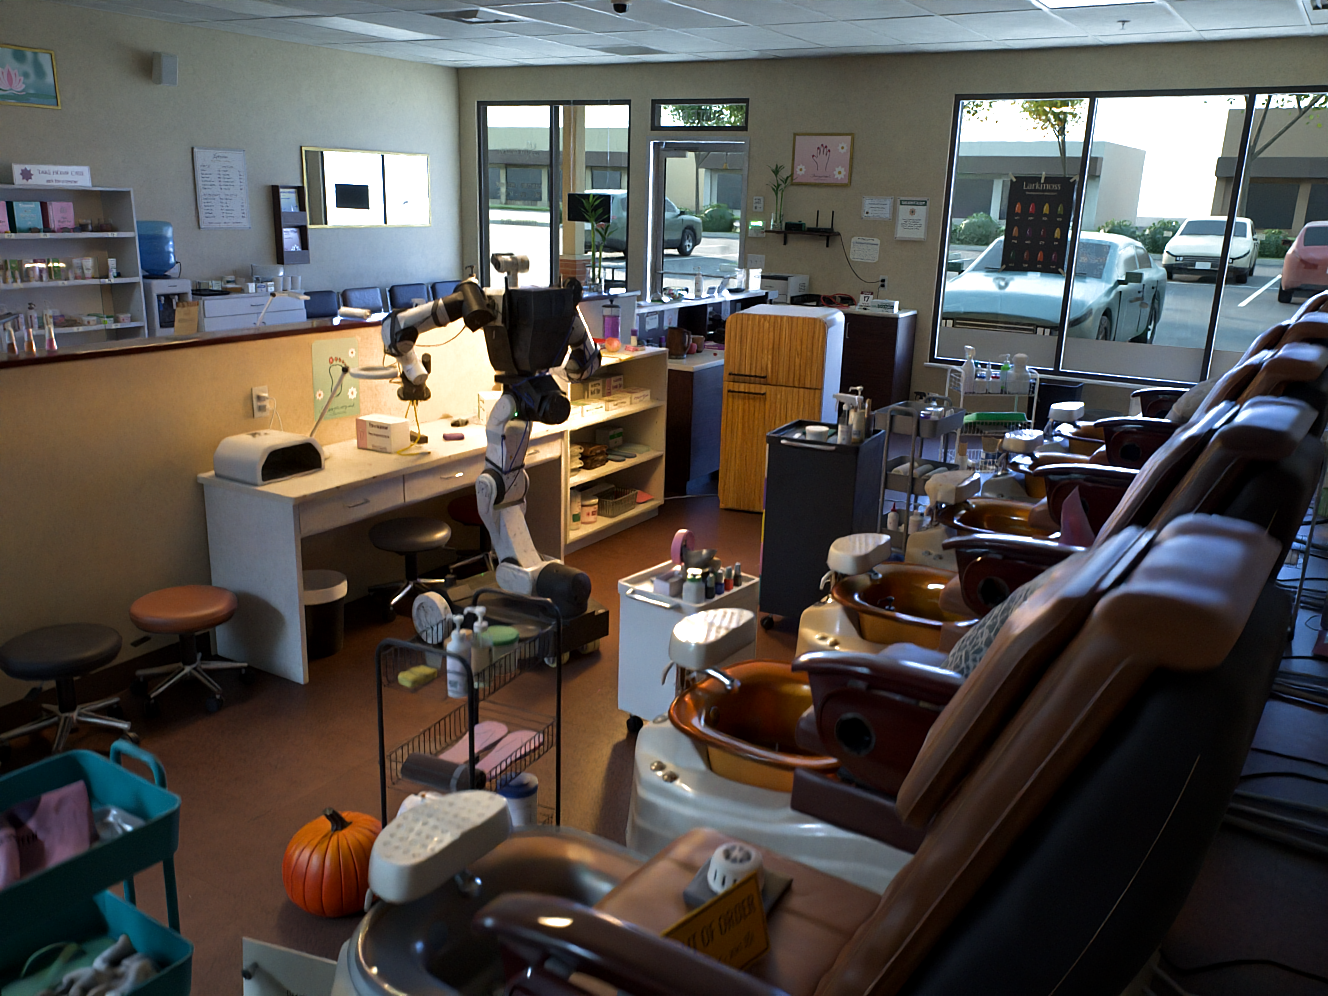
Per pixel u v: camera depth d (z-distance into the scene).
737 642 2.986
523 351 3.984
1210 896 2.952
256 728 3.669
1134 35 7.278
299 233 9.327
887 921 1.329
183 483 3.981
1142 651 1.105
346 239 9.798
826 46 8.172
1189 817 1.119
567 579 4.141
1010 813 1.206
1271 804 3.411
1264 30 6.973
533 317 3.918
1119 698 1.132
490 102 10.552
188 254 8.514
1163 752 1.117
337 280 9.786
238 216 8.817
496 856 2.262
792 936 1.789
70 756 2.026
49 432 3.541
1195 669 1.091
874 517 4.603
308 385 4.388
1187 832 1.125
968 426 6.008
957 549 3.359
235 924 2.720
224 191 8.676
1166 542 1.360
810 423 4.684
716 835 2.063
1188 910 2.891
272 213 9.098
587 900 2.223
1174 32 7.089
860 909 1.864
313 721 3.726
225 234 8.759
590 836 3.117
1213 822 1.127
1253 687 1.134
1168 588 1.164
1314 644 4.653
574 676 4.119
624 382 6.083
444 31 8.005
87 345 3.699
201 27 8.314
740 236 9.486
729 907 1.694
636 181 9.899
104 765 2.004
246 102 8.733
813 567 4.442
